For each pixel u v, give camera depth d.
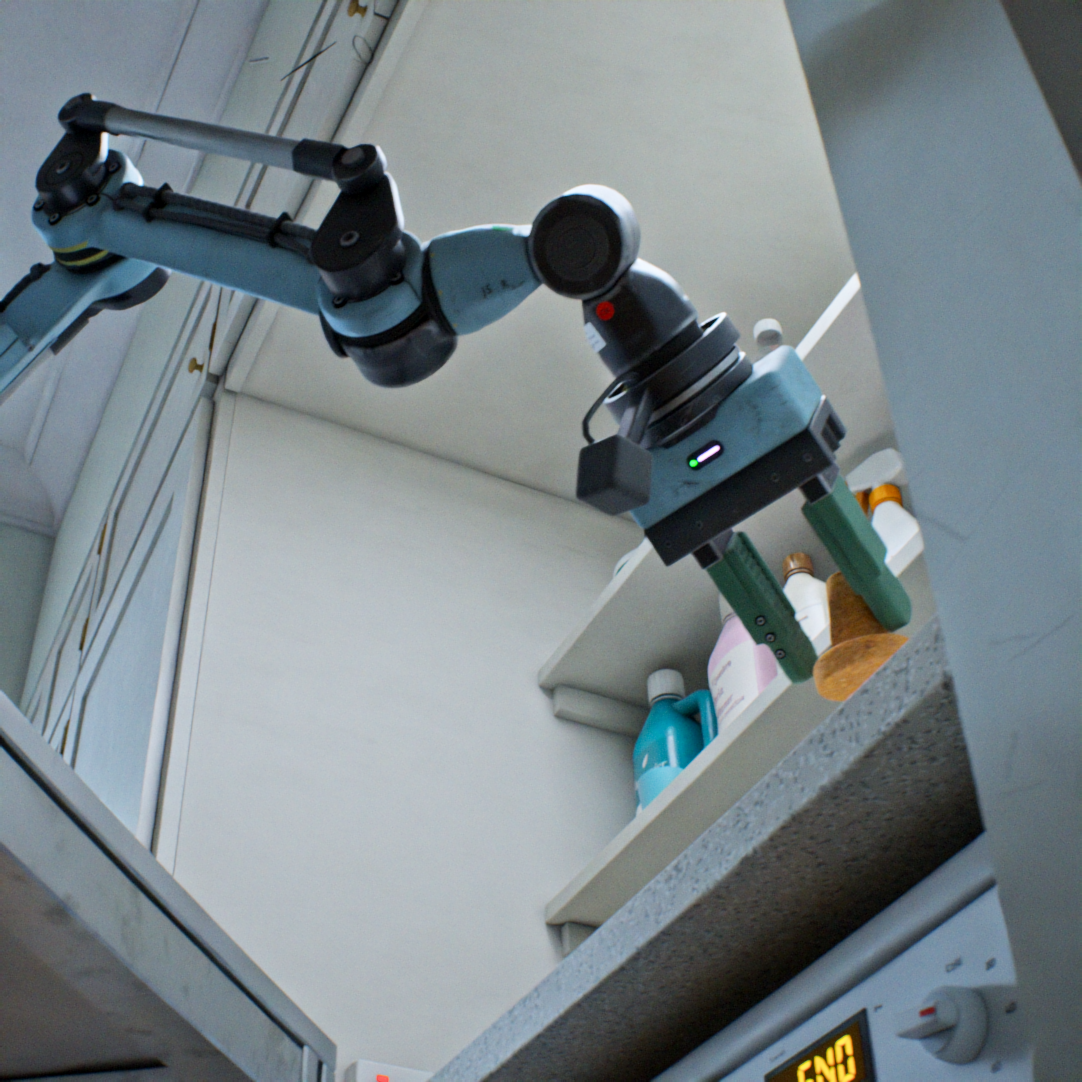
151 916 0.652
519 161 1.749
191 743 1.650
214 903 1.544
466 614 1.938
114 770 1.885
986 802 0.404
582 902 1.665
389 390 2.001
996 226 0.475
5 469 3.629
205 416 1.989
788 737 1.440
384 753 1.753
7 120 2.958
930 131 0.527
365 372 0.748
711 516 0.711
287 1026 0.755
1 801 0.562
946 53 0.531
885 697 0.587
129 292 0.920
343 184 0.733
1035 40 0.498
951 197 0.504
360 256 0.706
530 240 0.700
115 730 1.967
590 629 1.833
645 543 1.747
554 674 1.897
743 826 0.655
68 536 3.324
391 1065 1.514
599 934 0.746
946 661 0.558
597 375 1.982
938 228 0.507
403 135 1.724
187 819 1.590
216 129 0.805
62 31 2.819
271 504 1.910
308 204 1.787
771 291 1.883
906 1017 0.547
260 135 0.783
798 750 0.633
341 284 0.712
